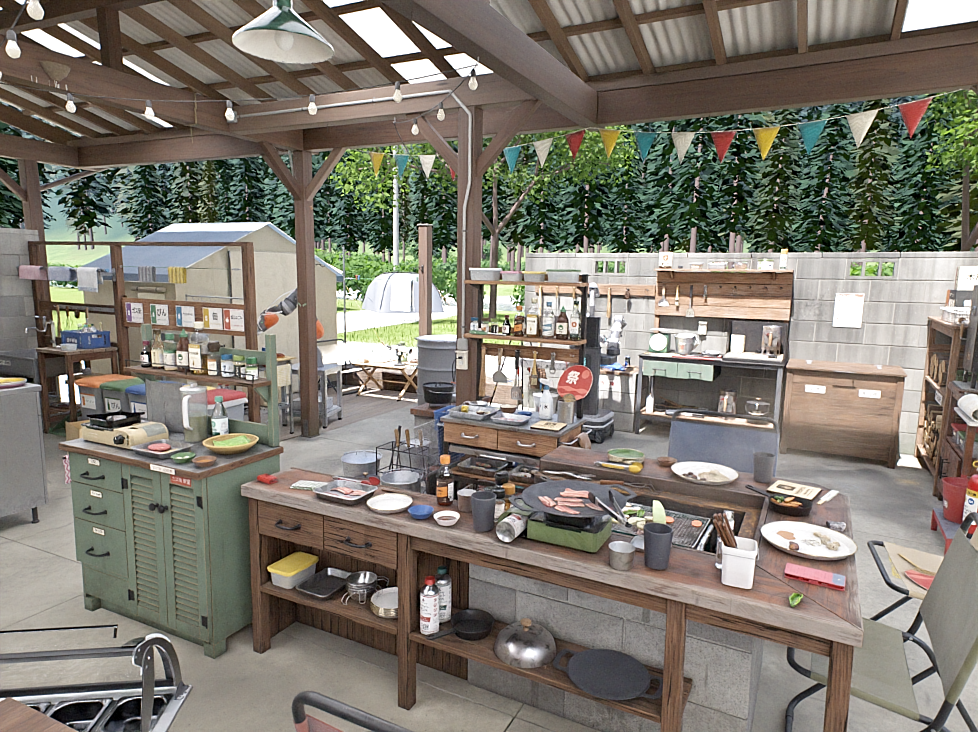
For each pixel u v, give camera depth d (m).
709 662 2.056
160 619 2.744
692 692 2.095
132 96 4.304
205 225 7.831
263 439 2.884
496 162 20.206
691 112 4.177
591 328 5.915
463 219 4.129
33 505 3.968
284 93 5.541
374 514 2.297
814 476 5.188
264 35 2.067
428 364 6.740
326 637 2.807
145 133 6.551
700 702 2.087
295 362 8.054
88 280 6.056
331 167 5.616
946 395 4.673
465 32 2.849
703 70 4.110
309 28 1.960
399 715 2.331
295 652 2.698
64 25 4.974
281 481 2.636
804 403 5.689
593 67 4.535
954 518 3.909
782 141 49.522
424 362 6.772
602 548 2.048
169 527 2.642
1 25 4.628
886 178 47.546
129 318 6.095
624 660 2.150
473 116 4.026
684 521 2.497
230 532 2.661
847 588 1.830
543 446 3.550
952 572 2.060
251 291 5.336
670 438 3.533
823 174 47.159
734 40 4.041
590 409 6.006
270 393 2.803
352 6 4.126
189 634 2.668
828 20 3.774
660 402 6.854
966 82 3.541
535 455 3.600
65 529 3.923
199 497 2.532
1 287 6.469
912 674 2.653
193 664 2.616
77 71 3.997
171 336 2.996
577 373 3.786
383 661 2.643
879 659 2.053
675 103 4.214
